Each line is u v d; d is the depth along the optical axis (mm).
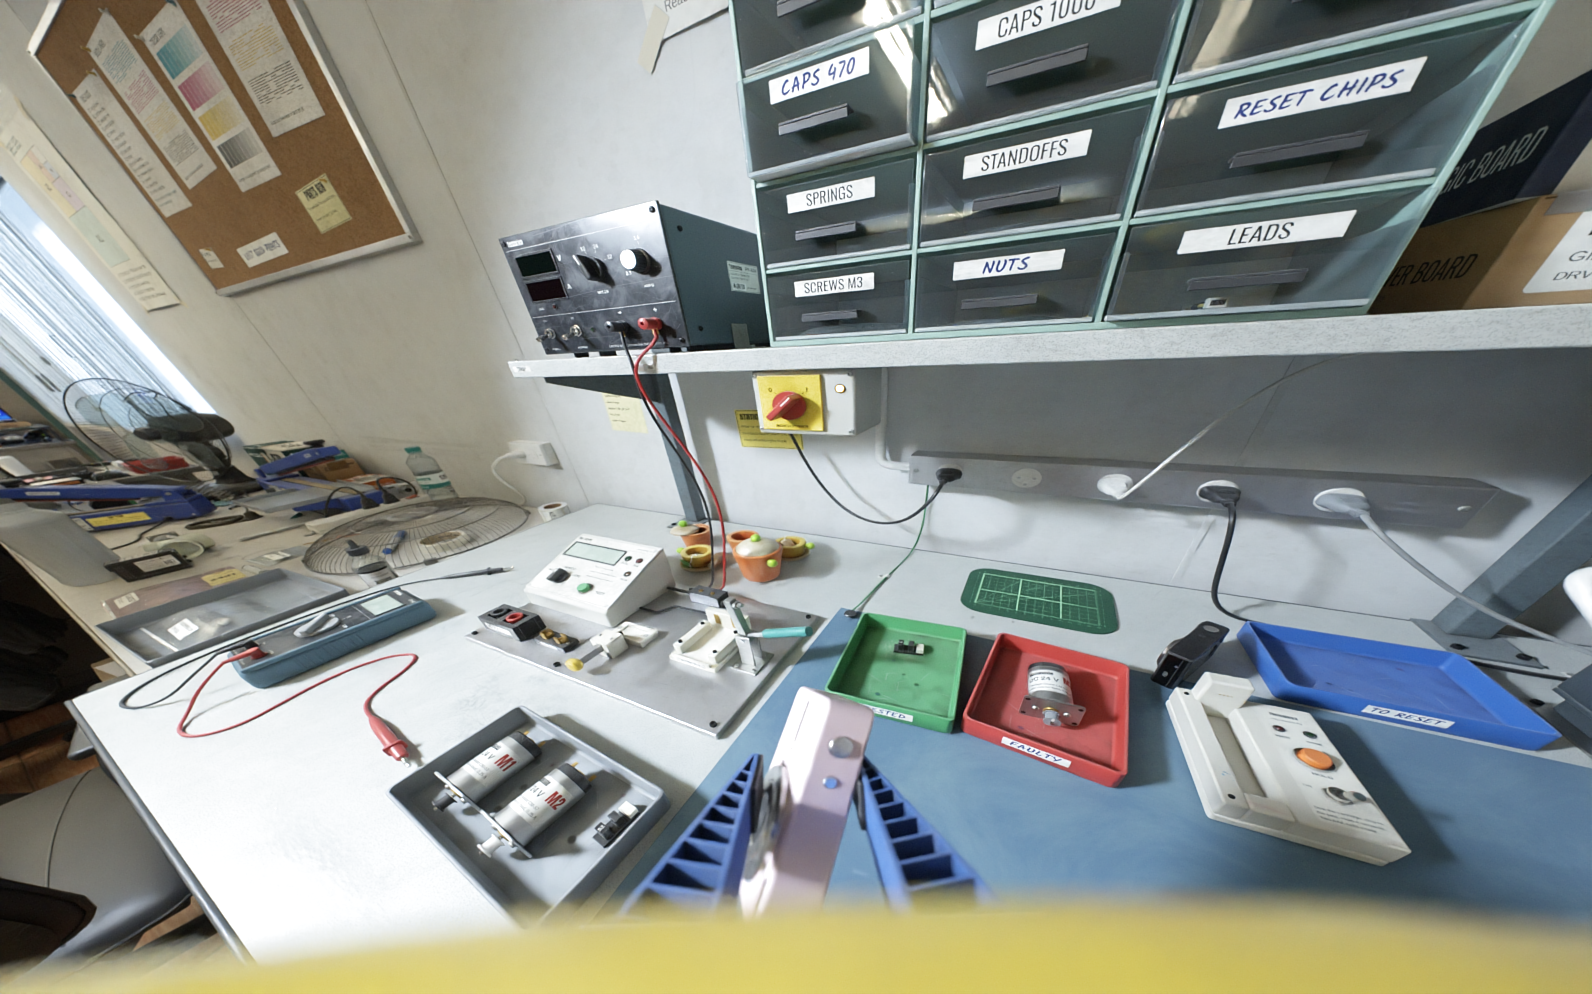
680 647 496
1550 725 349
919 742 391
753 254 502
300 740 432
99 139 1105
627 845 312
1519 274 256
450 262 866
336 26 681
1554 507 436
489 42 601
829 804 154
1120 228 277
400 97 705
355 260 982
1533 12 188
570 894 276
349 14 661
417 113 709
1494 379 405
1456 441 438
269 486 1409
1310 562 549
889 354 360
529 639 554
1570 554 408
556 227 430
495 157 696
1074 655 458
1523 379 398
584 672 491
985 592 611
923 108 283
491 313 899
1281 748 335
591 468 1060
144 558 888
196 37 793
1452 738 368
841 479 773
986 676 456
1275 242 244
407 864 319
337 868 319
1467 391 416
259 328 1358
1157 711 409
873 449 713
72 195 1361
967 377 592
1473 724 359
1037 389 565
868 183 315
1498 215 259
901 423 668
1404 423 446
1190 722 363
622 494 1068
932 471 649
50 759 1233
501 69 615
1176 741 378
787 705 439
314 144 823
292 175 894
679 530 767
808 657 505
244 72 792
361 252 936
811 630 420
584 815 343
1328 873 283
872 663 485
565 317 490
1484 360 401
